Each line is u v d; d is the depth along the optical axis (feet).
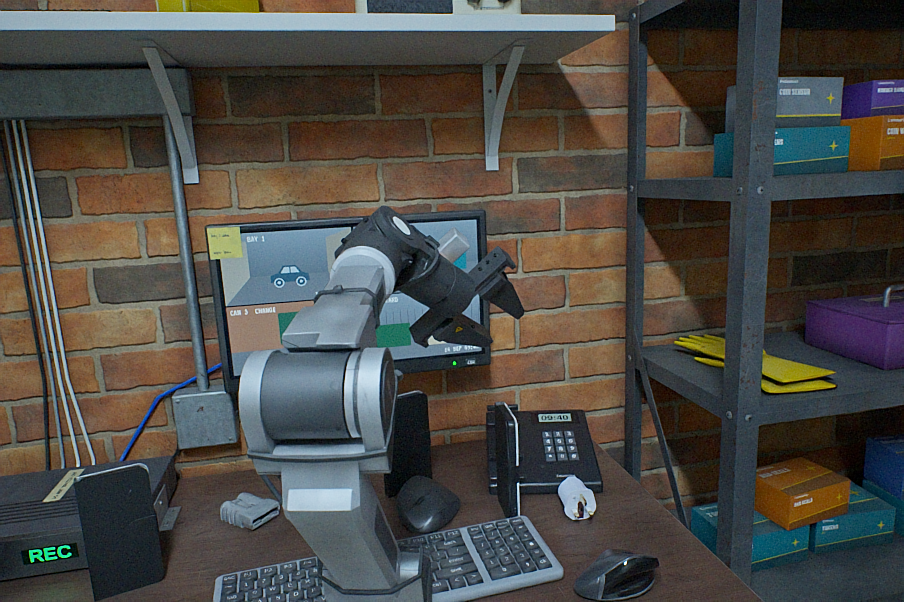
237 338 3.428
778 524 3.837
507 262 2.313
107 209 3.430
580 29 2.927
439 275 2.194
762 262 2.955
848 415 4.754
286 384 1.303
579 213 4.004
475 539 2.860
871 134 3.466
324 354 1.362
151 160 3.431
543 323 4.093
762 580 3.708
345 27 2.714
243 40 2.814
